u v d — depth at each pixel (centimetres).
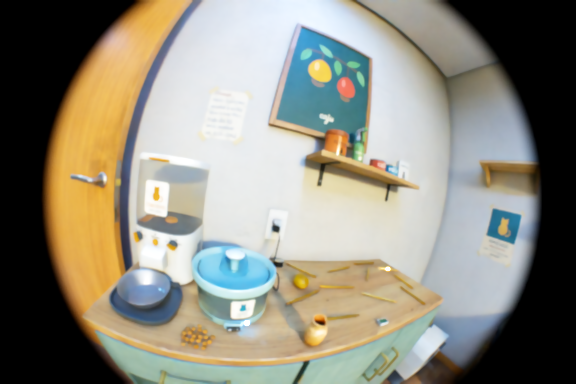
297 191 64.1
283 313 34.5
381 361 33.5
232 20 44.9
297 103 58.0
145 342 14.3
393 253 85.9
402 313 35.4
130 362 12.4
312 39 54.9
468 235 75.3
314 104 59.8
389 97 71.3
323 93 60.2
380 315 35.4
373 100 68.6
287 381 22.7
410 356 50.6
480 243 64.5
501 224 51.2
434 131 86.4
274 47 52.8
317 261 69.9
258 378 20.4
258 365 20.0
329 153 49.6
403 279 57.9
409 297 43.7
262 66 53.2
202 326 23.9
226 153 55.2
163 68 41.6
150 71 39.9
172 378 15.3
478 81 58.7
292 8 50.3
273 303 37.7
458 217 86.3
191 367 16.3
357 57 62.0
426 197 89.5
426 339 52.5
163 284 28.4
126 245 46.6
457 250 81.6
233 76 51.0
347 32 59.8
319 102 60.3
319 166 65.2
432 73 82.9
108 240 32.0
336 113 62.8
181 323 22.4
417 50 76.1
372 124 69.9
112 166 30.6
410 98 76.3
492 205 59.6
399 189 79.9
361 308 39.0
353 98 64.1
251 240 61.7
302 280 46.2
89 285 28.5
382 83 69.1
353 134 66.2
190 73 45.8
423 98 80.3
